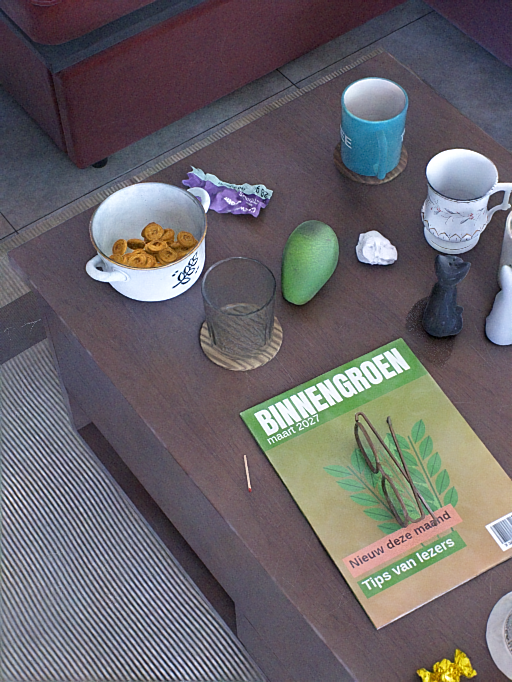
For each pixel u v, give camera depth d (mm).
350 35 2379
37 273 1455
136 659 1627
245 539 1239
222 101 2276
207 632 1647
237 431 1317
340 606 1194
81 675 1615
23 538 1737
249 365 1362
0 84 2317
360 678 1150
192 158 1563
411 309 1410
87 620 1661
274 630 1367
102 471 1799
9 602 1680
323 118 1602
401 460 1248
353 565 1215
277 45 2168
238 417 1327
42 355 1929
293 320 1405
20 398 1881
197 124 2240
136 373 1365
